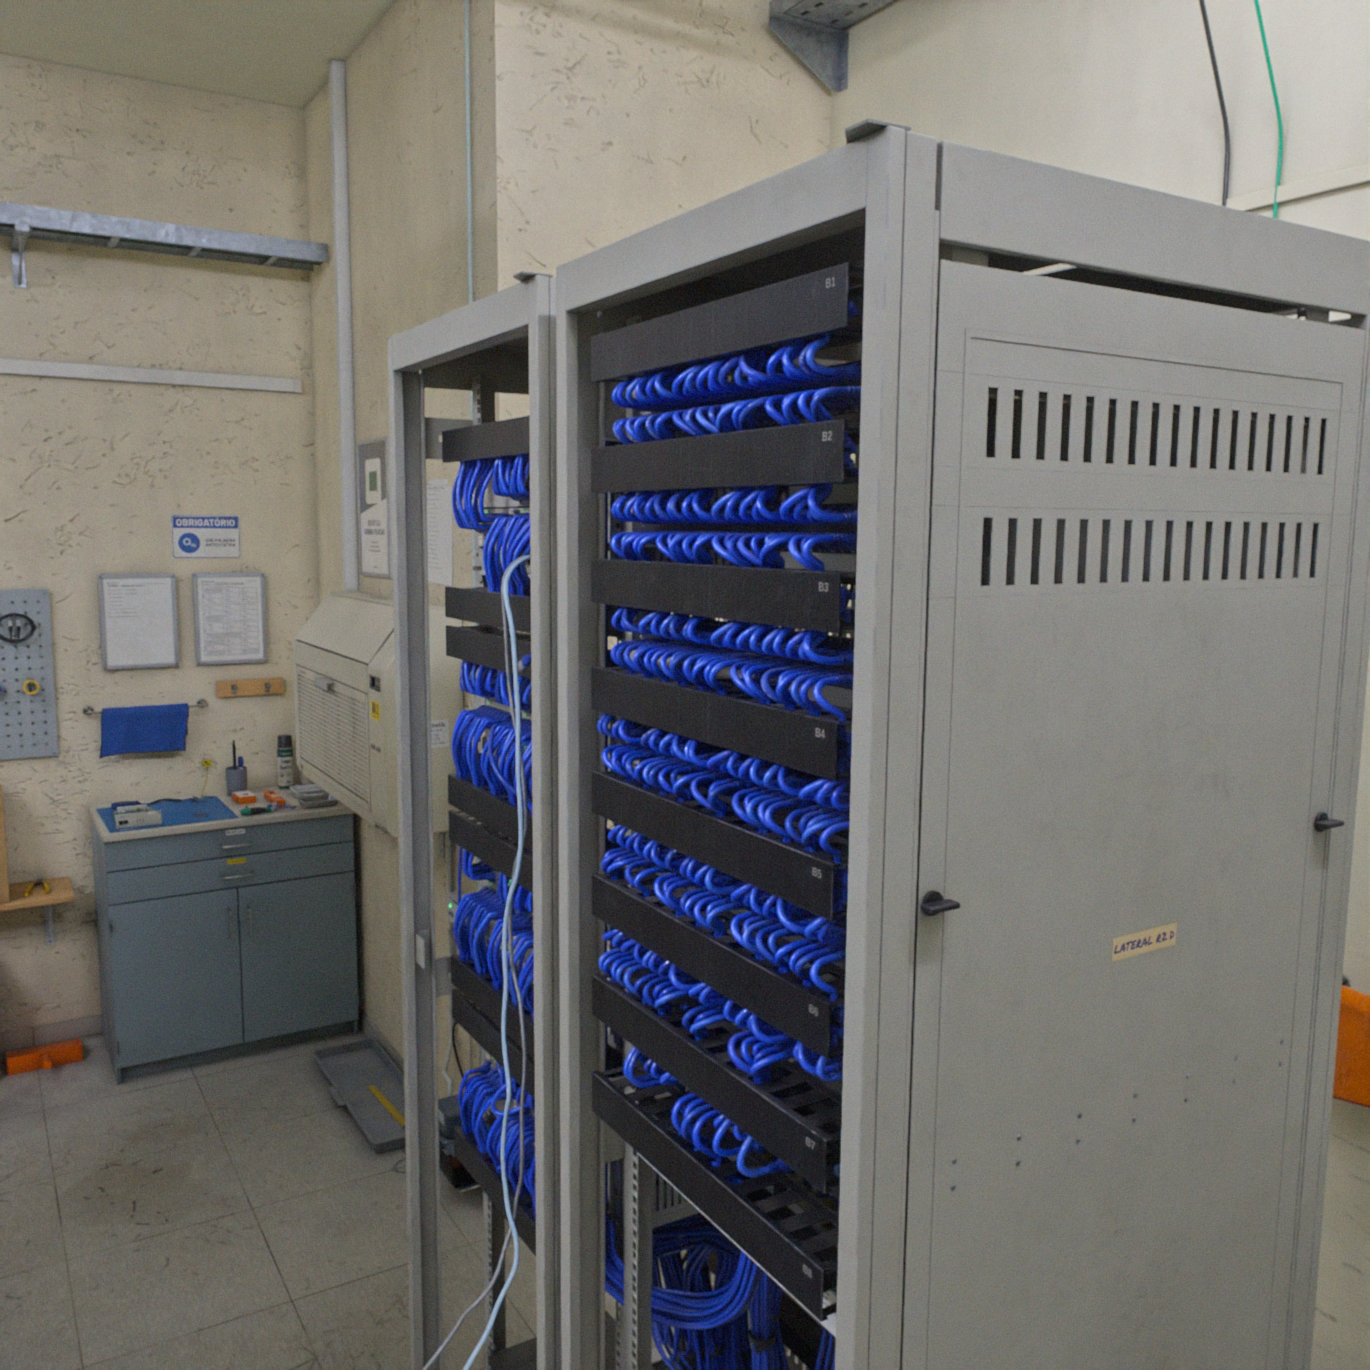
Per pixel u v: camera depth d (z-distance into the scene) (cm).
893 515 88.2
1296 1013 124.0
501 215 291.6
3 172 388.5
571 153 299.2
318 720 377.8
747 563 107.7
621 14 301.9
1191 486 105.6
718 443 107.3
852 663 99.4
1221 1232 121.5
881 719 89.8
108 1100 382.8
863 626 89.5
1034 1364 108.2
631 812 125.6
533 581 140.4
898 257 85.6
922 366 87.9
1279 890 120.0
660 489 116.6
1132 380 100.0
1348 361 115.8
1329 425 115.4
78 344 405.1
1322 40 218.2
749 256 102.7
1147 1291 116.0
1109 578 101.4
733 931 110.3
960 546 91.9
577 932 138.7
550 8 292.1
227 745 445.4
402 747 187.5
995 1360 105.3
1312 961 124.6
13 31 366.9
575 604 133.7
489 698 188.0
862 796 90.7
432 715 325.3
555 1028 147.1
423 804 191.6
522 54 289.7
